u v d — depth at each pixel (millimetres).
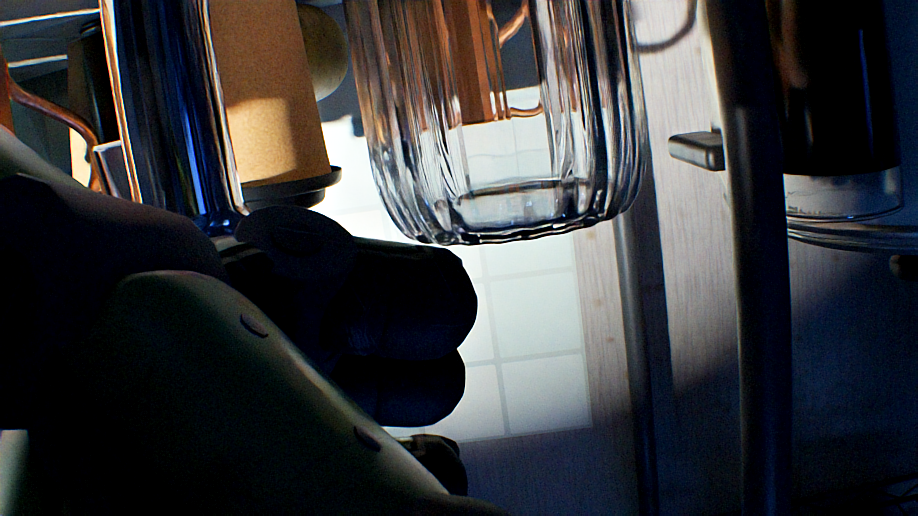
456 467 118
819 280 672
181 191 187
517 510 739
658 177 656
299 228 94
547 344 695
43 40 422
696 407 706
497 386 707
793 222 393
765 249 253
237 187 200
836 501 727
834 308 677
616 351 695
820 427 707
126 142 187
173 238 56
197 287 51
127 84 181
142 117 182
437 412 111
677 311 684
